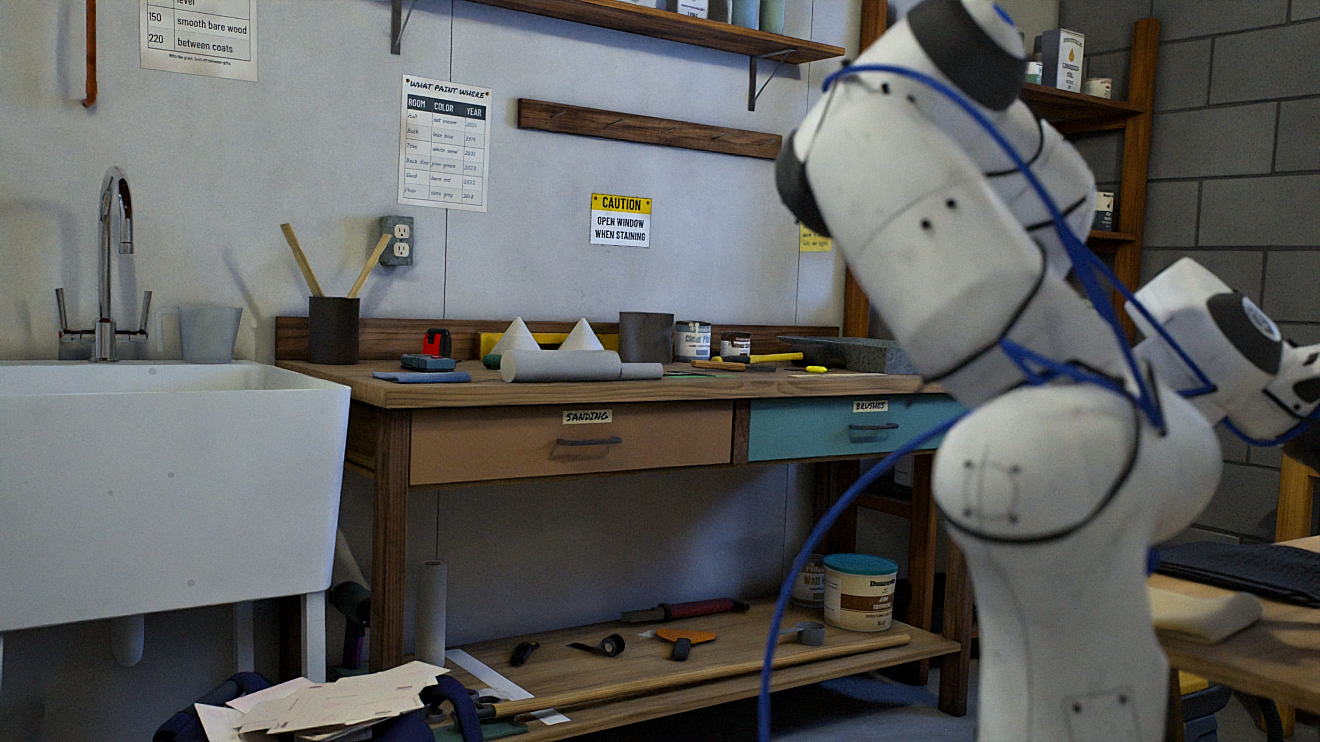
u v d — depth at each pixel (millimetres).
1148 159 3531
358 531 2566
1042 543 630
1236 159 3329
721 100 3039
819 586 3162
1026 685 705
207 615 2395
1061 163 961
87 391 2115
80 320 2212
